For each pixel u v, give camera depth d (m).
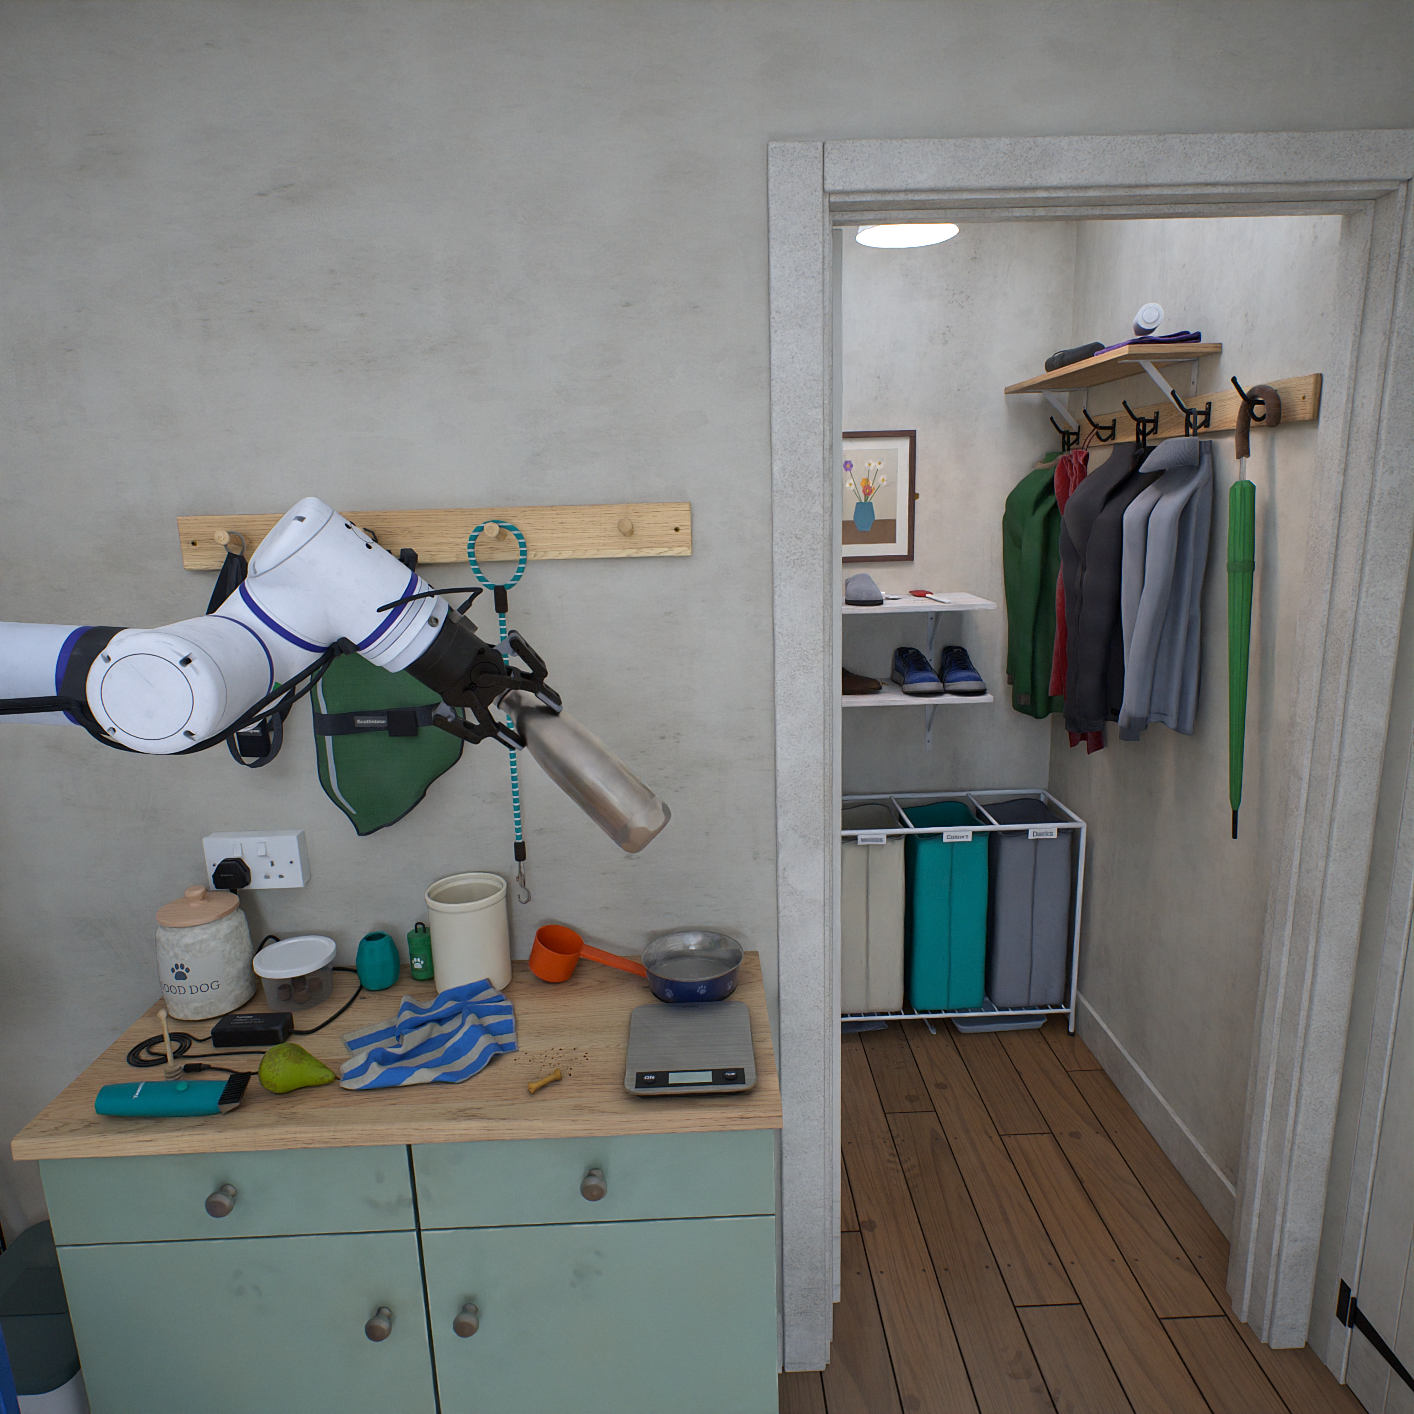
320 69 1.274
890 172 1.306
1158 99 1.310
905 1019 2.894
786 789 1.496
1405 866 1.491
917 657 2.735
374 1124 1.159
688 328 1.358
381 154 1.298
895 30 1.282
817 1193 1.658
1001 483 2.792
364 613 0.905
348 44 1.268
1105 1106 2.463
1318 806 1.560
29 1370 1.317
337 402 1.367
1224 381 1.948
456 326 1.349
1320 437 1.526
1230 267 1.913
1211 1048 2.082
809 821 1.508
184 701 0.747
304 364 1.354
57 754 1.468
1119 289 2.401
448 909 1.401
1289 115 1.318
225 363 1.351
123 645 0.736
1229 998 2.004
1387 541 1.436
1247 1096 1.793
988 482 2.790
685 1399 1.284
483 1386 1.270
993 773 2.987
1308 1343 1.771
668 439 1.390
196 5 1.254
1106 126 1.315
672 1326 1.258
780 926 1.547
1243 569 1.814
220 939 1.391
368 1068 1.241
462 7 1.262
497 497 1.402
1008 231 2.642
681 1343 1.264
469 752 1.485
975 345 2.706
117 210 1.304
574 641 1.451
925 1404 1.674
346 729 1.402
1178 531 1.986
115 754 1.470
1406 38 1.301
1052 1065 2.643
